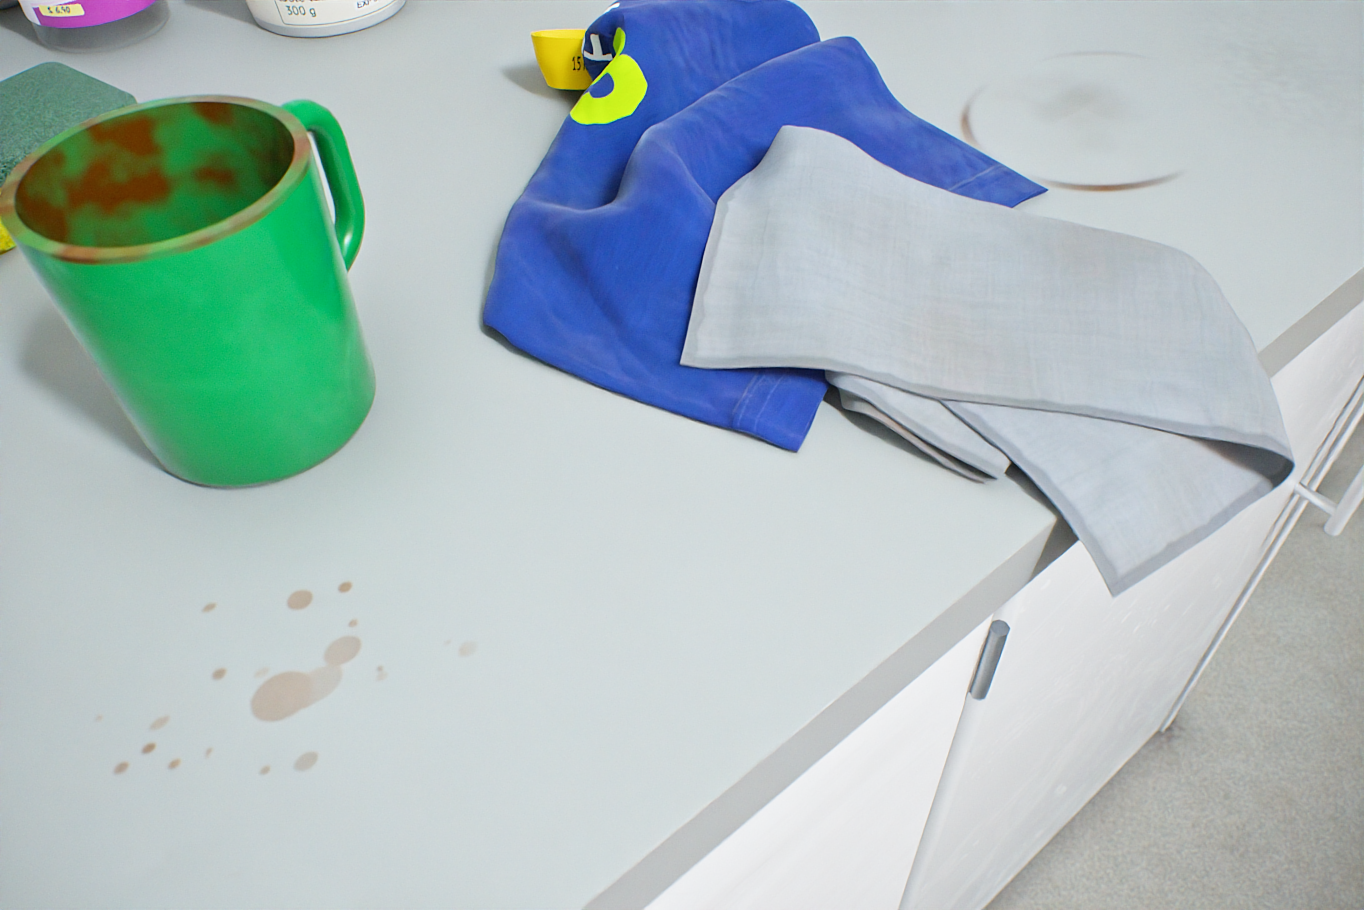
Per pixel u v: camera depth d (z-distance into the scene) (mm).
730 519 316
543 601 298
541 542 312
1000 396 341
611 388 353
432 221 425
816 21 537
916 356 352
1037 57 506
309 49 529
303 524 319
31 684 283
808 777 375
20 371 369
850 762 399
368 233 421
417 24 545
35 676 285
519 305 374
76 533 319
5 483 333
